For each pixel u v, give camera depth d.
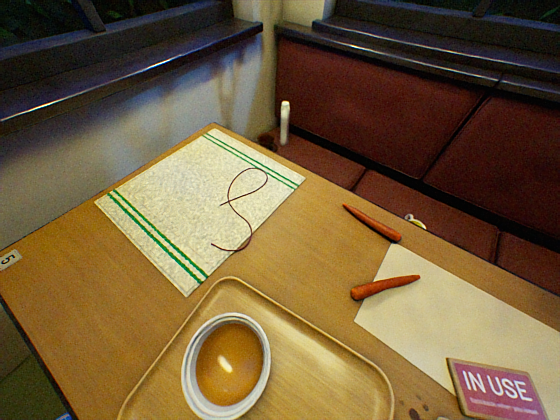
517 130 0.711
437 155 0.892
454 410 0.385
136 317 0.460
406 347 0.434
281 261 0.537
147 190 0.656
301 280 0.510
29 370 0.613
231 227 0.586
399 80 0.811
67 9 0.829
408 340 0.441
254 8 0.843
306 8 0.902
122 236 0.570
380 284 0.482
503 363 0.424
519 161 0.751
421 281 0.510
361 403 0.383
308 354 0.423
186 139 0.805
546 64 0.650
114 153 0.689
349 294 0.493
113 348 0.429
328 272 0.522
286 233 0.582
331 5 0.901
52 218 0.645
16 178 0.546
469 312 0.473
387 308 0.475
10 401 0.575
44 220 0.632
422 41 0.764
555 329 0.461
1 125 0.469
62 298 0.482
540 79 0.650
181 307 0.472
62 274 0.512
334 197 0.655
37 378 0.604
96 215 0.607
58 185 0.617
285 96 1.142
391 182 1.075
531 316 0.474
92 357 0.421
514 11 0.940
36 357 0.423
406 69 0.785
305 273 0.520
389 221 0.608
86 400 0.387
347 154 1.221
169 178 0.686
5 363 0.754
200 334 0.385
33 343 0.435
